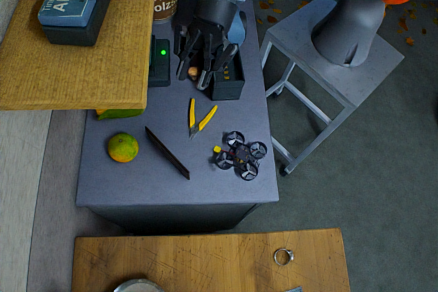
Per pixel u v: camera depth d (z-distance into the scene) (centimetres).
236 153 81.3
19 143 48.3
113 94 39.8
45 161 58.0
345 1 91.7
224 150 83.7
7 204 44.1
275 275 73.8
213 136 85.0
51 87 39.2
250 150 82.3
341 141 192.3
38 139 55.4
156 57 88.3
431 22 255.3
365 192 179.9
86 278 68.8
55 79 39.8
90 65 41.2
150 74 84.3
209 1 49.7
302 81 208.0
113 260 71.3
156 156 81.0
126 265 71.1
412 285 159.6
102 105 40.2
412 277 161.5
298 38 109.6
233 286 71.8
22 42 41.8
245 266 74.0
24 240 48.7
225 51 52.7
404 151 194.7
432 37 246.5
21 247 47.5
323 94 205.5
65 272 65.3
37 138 55.0
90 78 40.4
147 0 47.3
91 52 42.1
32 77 39.6
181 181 79.0
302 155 148.2
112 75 40.9
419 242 170.4
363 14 89.9
